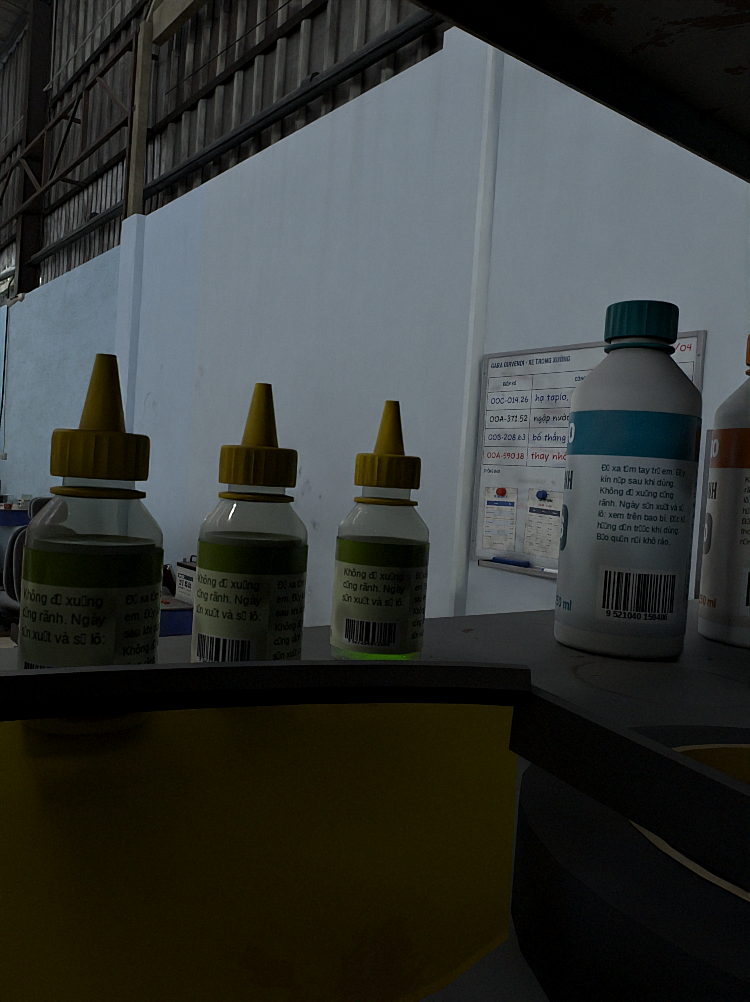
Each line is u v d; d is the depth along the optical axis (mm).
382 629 285
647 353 342
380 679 94
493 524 2746
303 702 92
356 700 94
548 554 2552
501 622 403
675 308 345
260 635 241
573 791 130
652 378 332
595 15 419
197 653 247
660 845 111
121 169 6483
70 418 6530
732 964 85
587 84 447
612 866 105
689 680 303
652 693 279
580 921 101
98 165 6965
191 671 88
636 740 83
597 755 87
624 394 332
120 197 6494
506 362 2726
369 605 285
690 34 430
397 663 96
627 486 331
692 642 383
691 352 2186
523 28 415
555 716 92
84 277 6375
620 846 110
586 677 297
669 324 343
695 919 93
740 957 86
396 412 297
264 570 240
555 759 92
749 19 413
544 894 110
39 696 80
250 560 239
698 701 272
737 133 542
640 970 92
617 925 95
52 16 8025
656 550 330
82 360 6340
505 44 408
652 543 330
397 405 297
